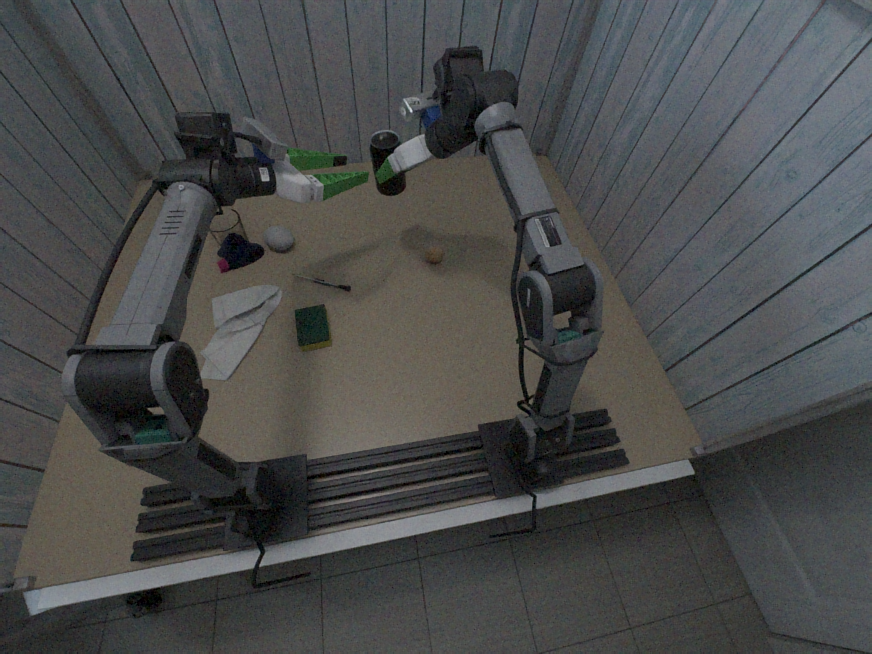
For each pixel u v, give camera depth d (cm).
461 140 55.8
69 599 59.0
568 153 116.8
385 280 96.8
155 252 38.6
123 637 111.8
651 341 91.5
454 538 132.3
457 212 112.0
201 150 49.8
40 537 62.8
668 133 78.6
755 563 126.0
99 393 31.1
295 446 73.8
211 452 42.2
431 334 89.3
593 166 105.3
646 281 90.7
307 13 85.6
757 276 64.1
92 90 90.0
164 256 38.3
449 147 58.3
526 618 121.6
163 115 98.0
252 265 96.3
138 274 36.8
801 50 53.2
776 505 117.1
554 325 93.1
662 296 86.2
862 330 50.6
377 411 78.7
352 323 89.4
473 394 82.1
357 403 79.2
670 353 86.0
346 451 74.0
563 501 72.2
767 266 62.2
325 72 96.8
